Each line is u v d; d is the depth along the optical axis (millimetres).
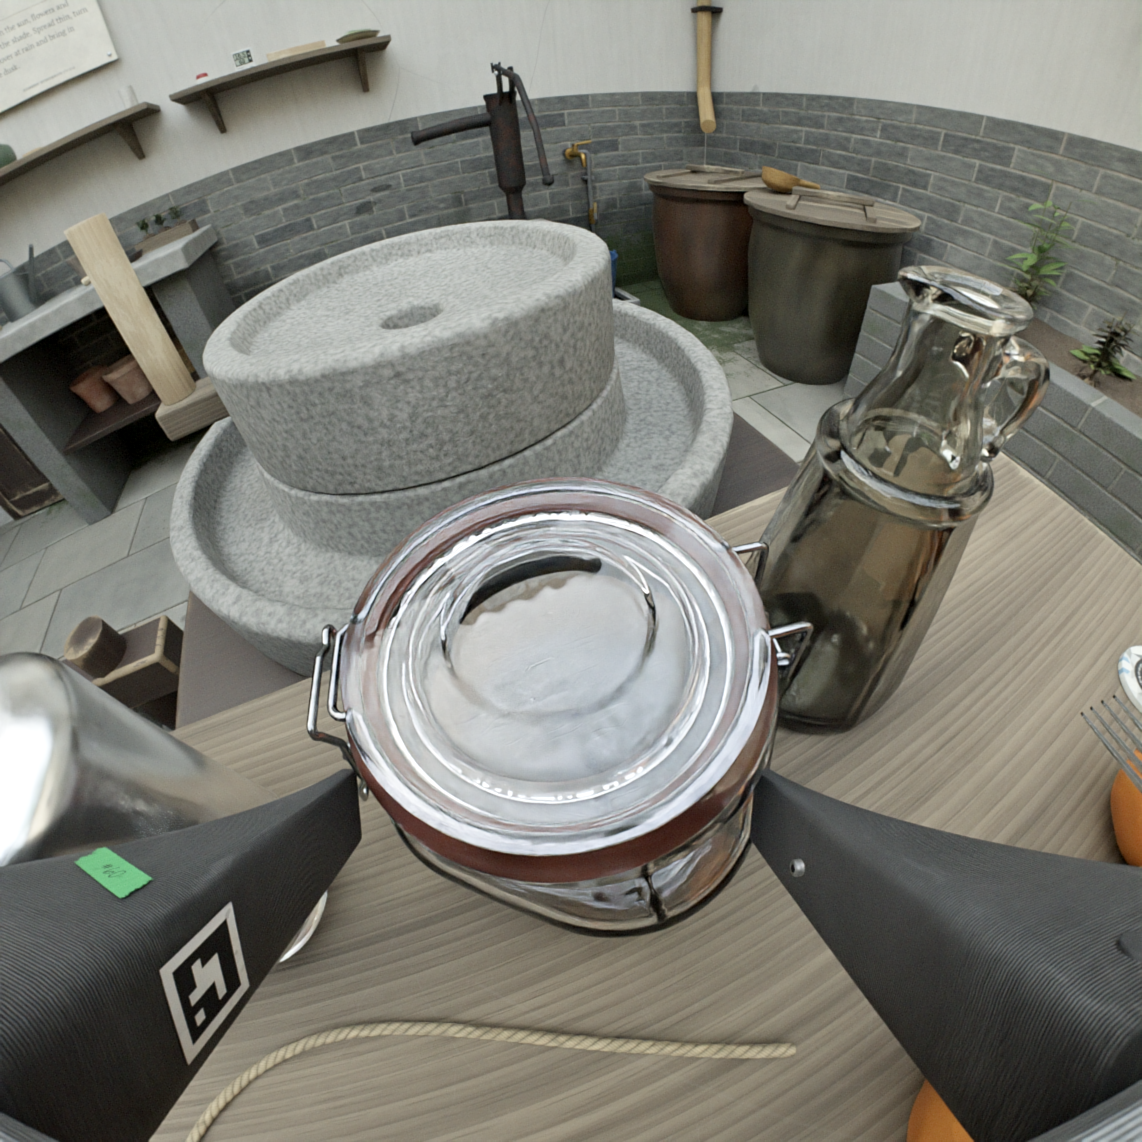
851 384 1279
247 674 309
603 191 1972
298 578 310
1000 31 715
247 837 59
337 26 1148
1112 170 679
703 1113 87
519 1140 86
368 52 1243
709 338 1889
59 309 1008
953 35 820
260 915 55
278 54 1049
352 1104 91
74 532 1526
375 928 127
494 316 228
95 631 492
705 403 340
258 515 361
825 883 65
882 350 1127
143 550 1380
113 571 1330
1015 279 977
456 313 317
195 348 1344
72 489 1405
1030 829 118
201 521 331
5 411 1118
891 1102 79
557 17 1365
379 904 132
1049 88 701
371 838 146
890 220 1132
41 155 904
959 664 163
